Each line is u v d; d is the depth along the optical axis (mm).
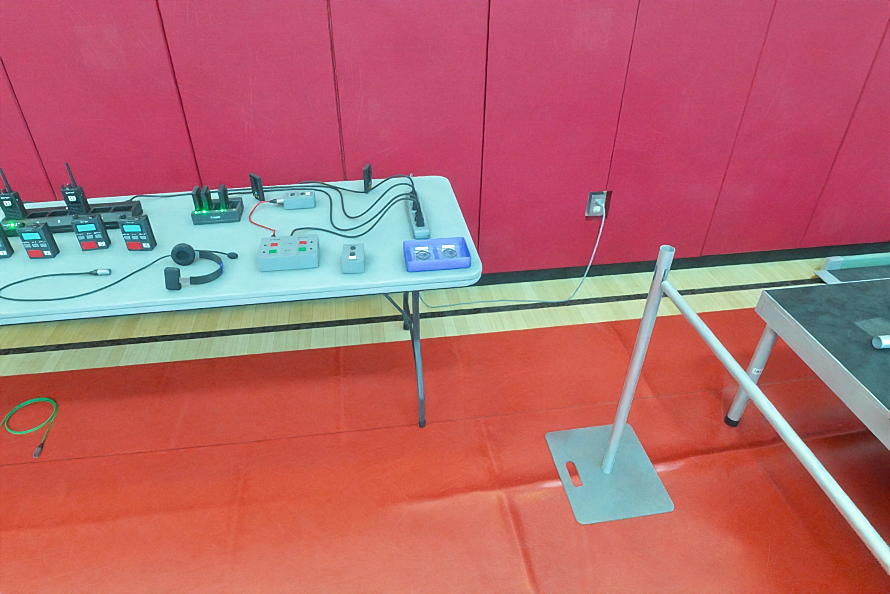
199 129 2251
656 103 2468
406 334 2643
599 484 1956
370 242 1873
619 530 1816
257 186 2083
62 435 2131
